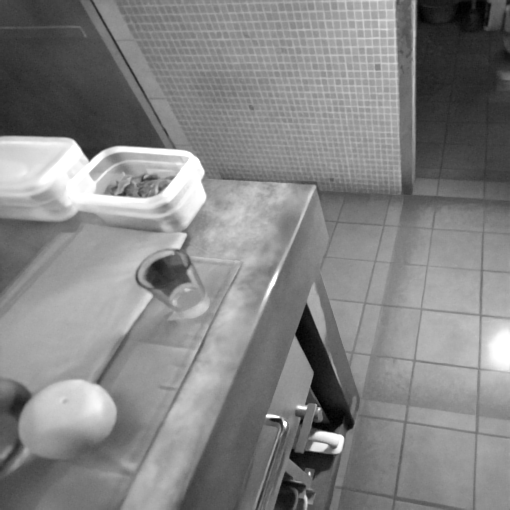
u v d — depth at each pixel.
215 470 0.326
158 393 0.332
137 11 1.240
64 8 1.227
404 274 1.403
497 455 1.019
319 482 0.937
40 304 0.396
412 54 1.219
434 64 2.353
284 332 0.441
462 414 1.090
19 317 0.388
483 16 2.729
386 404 1.122
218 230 0.454
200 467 0.304
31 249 0.458
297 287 0.466
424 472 1.008
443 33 2.608
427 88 2.185
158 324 0.374
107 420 0.291
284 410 0.613
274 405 0.572
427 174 1.732
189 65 1.356
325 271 1.439
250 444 0.386
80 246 0.443
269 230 0.448
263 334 0.389
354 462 1.035
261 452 0.544
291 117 1.453
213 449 0.319
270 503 0.596
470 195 1.629
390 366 1.192
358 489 0.995
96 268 0.421
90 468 0.299
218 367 0.347
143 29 1.282
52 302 0.396
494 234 1.487
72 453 0.276
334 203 1.662
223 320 0.377
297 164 1.628
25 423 0.266
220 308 0.386
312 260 0.509
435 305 1.314
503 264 1.397
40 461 0.305
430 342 1.232
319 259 0.537
